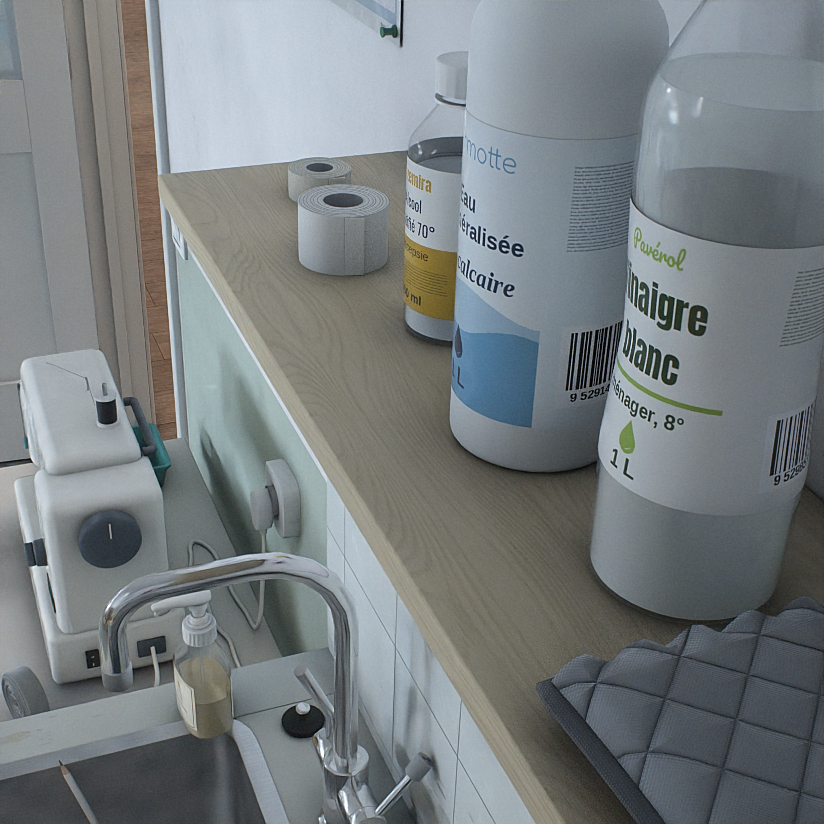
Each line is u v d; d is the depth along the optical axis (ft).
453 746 3.564
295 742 4.338
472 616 1.622
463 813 3.576
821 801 1.250
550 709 1.414
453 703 3.504
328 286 2.482
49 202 10.042
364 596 4.178
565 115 1.630
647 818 1.270
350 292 2.461
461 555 1.734
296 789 4.155
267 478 5.128
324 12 3.713
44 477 4.888
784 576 1.714
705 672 1.408
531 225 1.713
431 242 2.179
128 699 4.495
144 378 11.251
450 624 1.607
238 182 2.973
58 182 9.985
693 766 1.286
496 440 1.900
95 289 10.676
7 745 4.288
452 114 2.950
